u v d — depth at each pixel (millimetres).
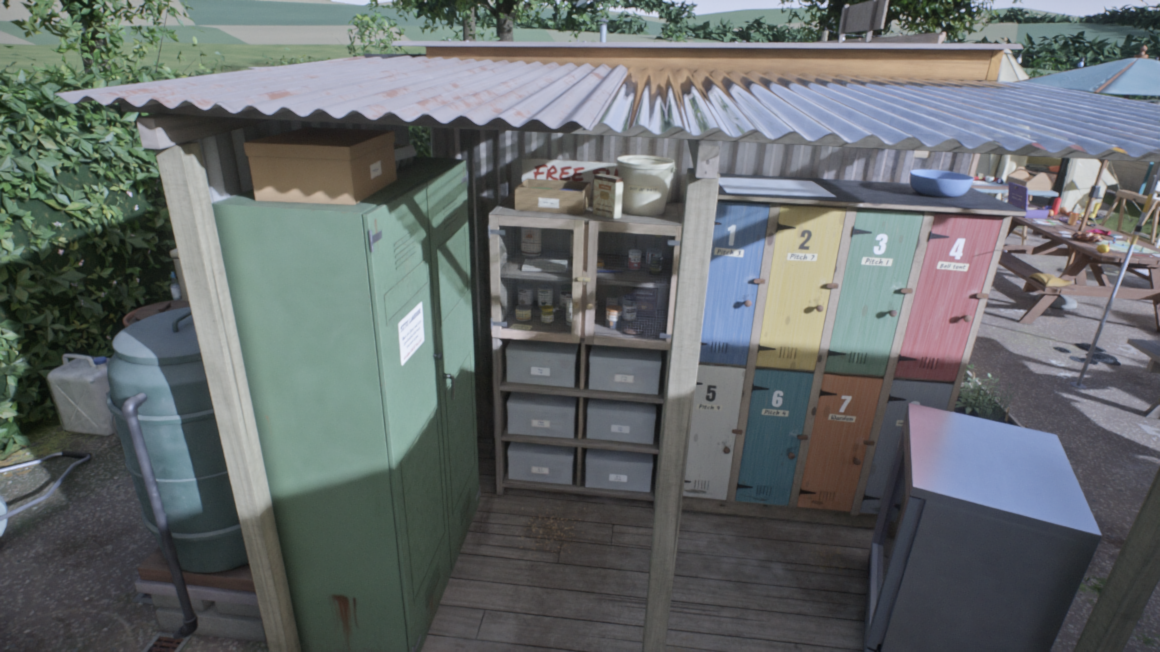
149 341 2039
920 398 2779
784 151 2910
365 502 1977
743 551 2936
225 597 2303
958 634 2189
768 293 2662
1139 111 1934
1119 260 5118
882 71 2708
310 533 2050
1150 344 4245
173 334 2087
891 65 2696
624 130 1391
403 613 2150
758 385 2832
